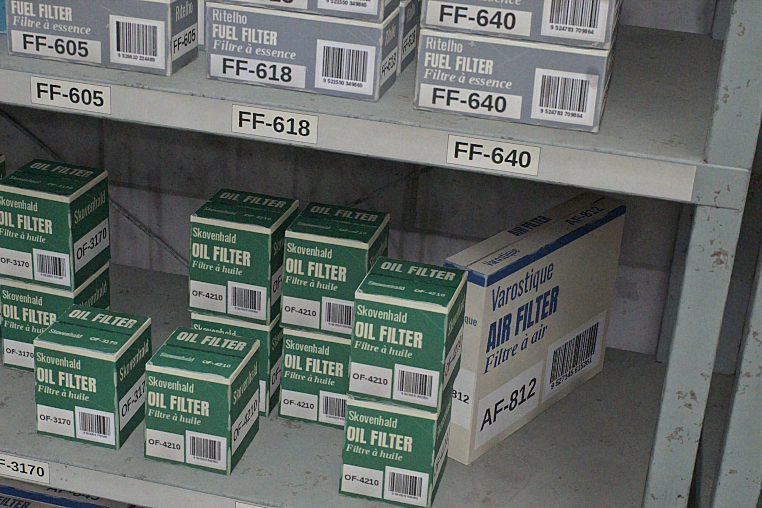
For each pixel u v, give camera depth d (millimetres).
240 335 1278
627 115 1052
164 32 1053
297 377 1282
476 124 1003
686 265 990
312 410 1292
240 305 1262
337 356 1262
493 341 1214
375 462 1165
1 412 1283
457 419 1237
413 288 1121
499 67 999
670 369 1025
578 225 1293
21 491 1466
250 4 1030
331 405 1284
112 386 1205
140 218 1615
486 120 1014
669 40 1302
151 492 1199
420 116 1013
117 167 1596
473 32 995
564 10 973
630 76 1164
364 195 1528
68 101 1065
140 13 1052
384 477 1169
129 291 1553
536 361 1301
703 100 1108
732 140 944
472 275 1176
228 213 1251
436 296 1108
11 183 1286
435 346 1107
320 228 1232
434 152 1003
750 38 913
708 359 1014
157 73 1068
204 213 1247
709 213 969
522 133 990
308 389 1284
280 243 1258
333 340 1257
